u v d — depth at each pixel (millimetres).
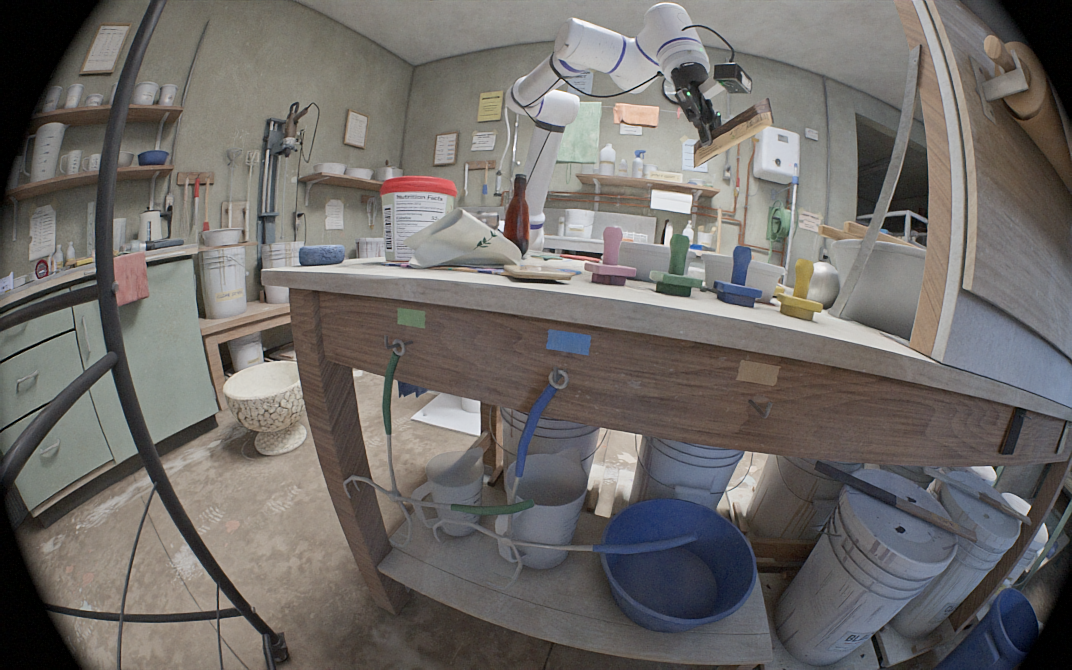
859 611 294
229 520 648
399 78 2318
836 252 394
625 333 272
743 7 1169
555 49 522
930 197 154
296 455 1051
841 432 234
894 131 1414
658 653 390
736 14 1267
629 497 925
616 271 314
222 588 272
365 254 2281
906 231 1228
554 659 528
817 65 1424
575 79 2146
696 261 1817
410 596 639
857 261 298
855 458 234
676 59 430
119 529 326
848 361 187
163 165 687
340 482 445
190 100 744
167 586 319
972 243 108
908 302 252
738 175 2019
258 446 1000
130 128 449
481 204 2655
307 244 1996
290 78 1337
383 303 335
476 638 562
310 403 412
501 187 2568
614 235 314
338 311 360
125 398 170
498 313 299
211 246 1082
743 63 1724
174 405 783
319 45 1403
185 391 841
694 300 276
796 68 1580
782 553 627
